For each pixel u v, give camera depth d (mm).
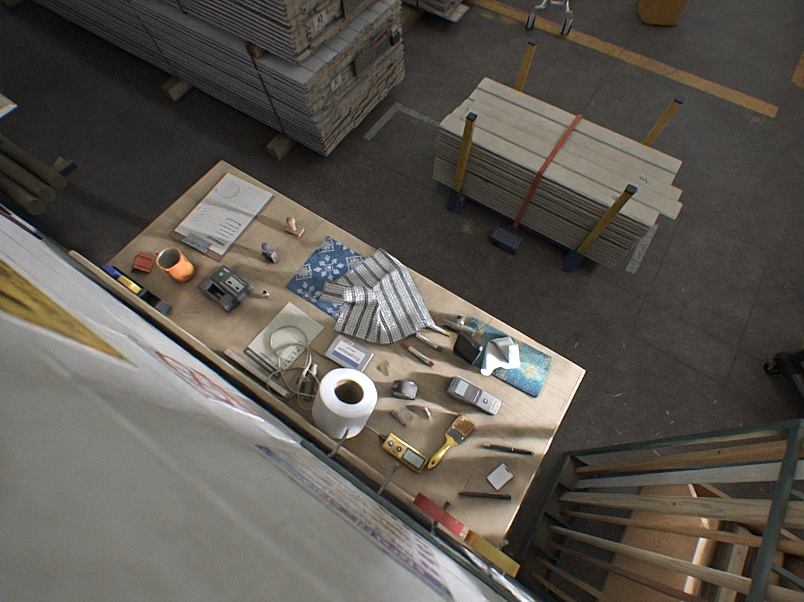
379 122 2788
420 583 339
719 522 1381
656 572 1139
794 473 742
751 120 2797
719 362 2086
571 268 2249
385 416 1095
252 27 1931
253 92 2411
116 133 2745
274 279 1268
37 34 3181
